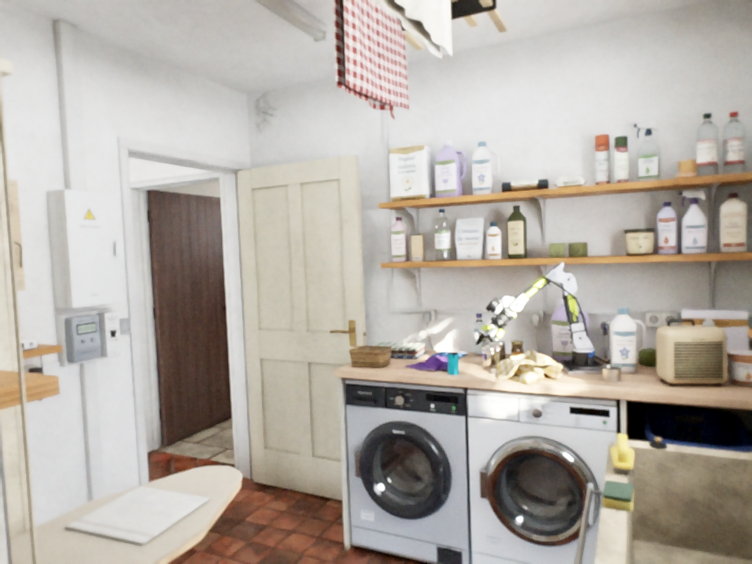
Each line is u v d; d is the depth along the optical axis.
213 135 3.179
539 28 2.576
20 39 2.178
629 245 2.402
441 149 2.921
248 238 3.358
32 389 0.737
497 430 2.299
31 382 0.737
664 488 1.656
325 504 3.145
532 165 2.719
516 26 2.543
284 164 3.192
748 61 2.303
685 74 2.406
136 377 2.654
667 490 1.653
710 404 1.900
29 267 2.202
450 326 2.966
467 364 2.580
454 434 2.385
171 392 4.259
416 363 2.634
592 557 2.164
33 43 2.225
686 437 2.501
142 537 1.121
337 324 3.110
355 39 1.645
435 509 2.409
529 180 2.557
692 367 2.019
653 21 2.446
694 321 2.284
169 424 4.238
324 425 3.201
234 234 3.464
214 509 1.246
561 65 2.628
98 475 2.441
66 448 2.338
